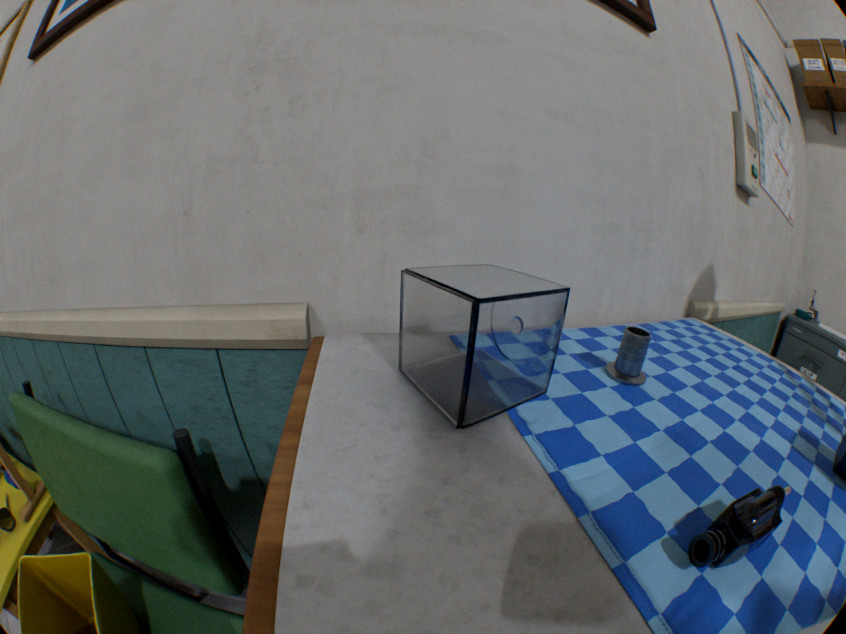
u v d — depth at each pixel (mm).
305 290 282
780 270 509
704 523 69
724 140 306
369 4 193
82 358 238
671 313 393
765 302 501
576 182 292
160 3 124
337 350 248
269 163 237
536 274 320
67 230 191
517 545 88
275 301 280
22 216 148
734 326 469
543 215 299
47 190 160
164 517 179
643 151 292
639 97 264
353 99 230
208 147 217
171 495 177
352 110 234
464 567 81
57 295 208
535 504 107
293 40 196
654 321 353
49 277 196
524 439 150
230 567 218
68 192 176
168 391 279
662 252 348
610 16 216
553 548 84
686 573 51
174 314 249
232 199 240
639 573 61
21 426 135
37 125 112
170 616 179
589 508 99
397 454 140
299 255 271
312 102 224
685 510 81
